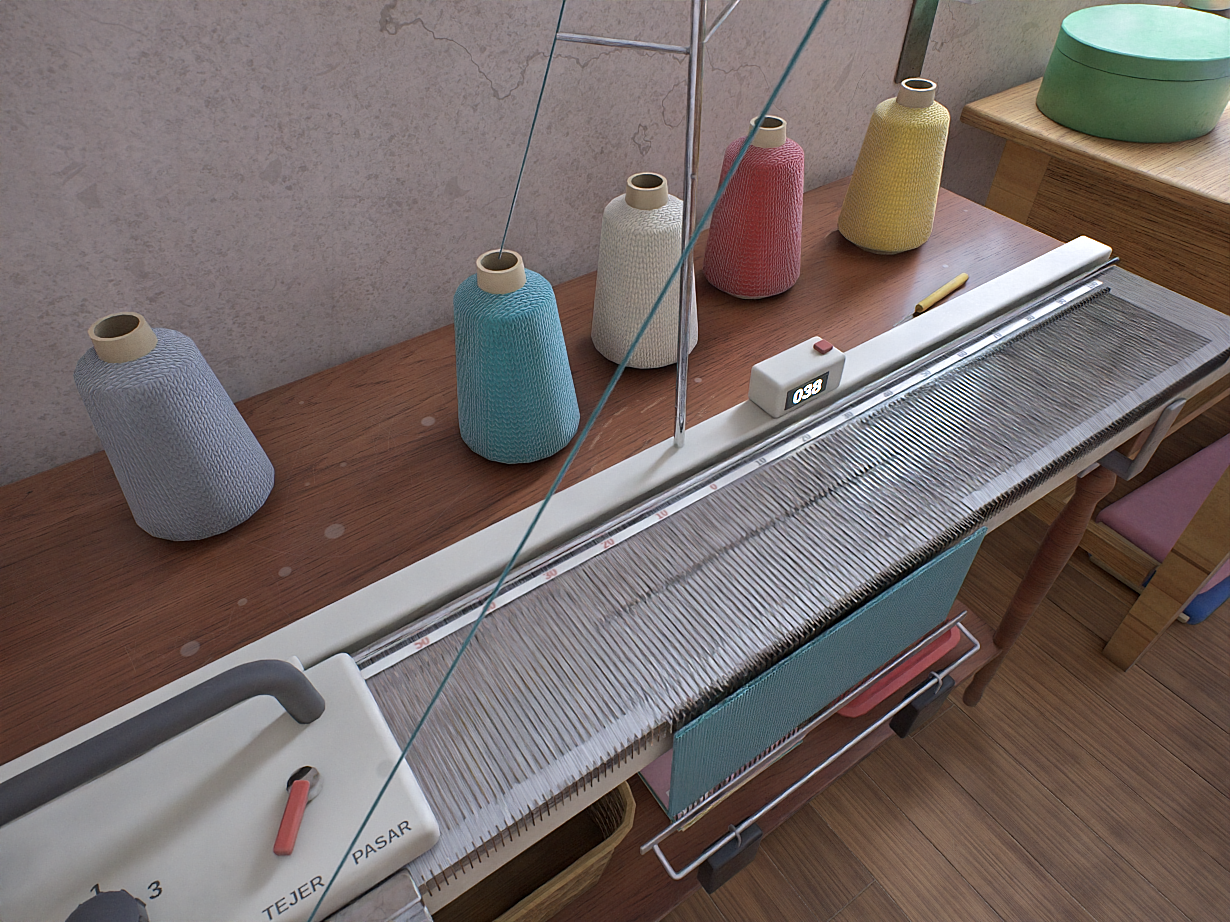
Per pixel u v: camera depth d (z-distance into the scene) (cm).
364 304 79.5
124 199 62.7
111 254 64.4
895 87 105.7
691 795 52.4
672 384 74.5
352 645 48.2
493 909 93.3
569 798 43.3
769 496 57.2
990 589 145.8
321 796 39.3
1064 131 103.1
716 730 48.0
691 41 40.5
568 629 49.4
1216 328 70.8
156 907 36.0
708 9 82.7
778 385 59.3
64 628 56.2
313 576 59.1
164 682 53.1
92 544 61.6
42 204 60.0
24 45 54.4
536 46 74.4
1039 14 114.2
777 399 60.0
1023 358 68.1
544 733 44.6
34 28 54.2
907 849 114.2
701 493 57.2
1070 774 121.8
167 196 64.2
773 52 90.7
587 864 82.8
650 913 93.2
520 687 46.6
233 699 37.8
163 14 57.6
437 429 70.4
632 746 44.1
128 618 56.7
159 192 63.7
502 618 49.4
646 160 89.1
